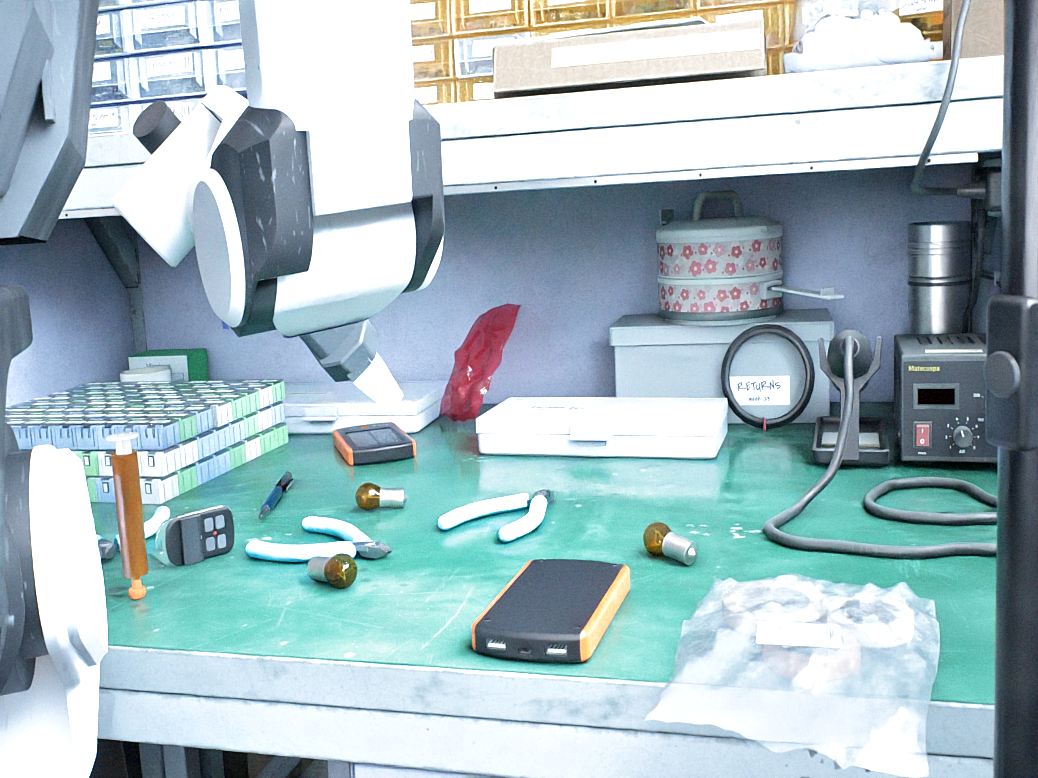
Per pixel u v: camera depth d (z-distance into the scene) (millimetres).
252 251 526
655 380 1202
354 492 993
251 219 521
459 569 766
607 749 586
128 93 1306
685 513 867
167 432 1013
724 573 727
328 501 967
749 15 1099
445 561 785
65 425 1051
